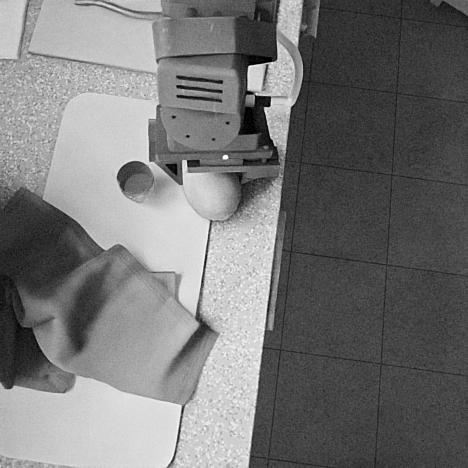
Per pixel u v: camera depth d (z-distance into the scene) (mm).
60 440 442
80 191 500
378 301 1390
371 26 1612
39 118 523
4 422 444
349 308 1383
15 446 440
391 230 1442
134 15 543
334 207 1455
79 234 485
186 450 446
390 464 1285
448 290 1403
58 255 462
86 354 454
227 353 469
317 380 1332
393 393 1329
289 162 1486
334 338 1361
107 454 440
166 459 440
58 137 514
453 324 1380
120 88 534
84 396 452
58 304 420
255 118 426
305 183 1471
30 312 418
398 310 1385
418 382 1338
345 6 1629
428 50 1596
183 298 476
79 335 445
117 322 458
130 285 468
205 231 493
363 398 1324
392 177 1484
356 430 1303
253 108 436
